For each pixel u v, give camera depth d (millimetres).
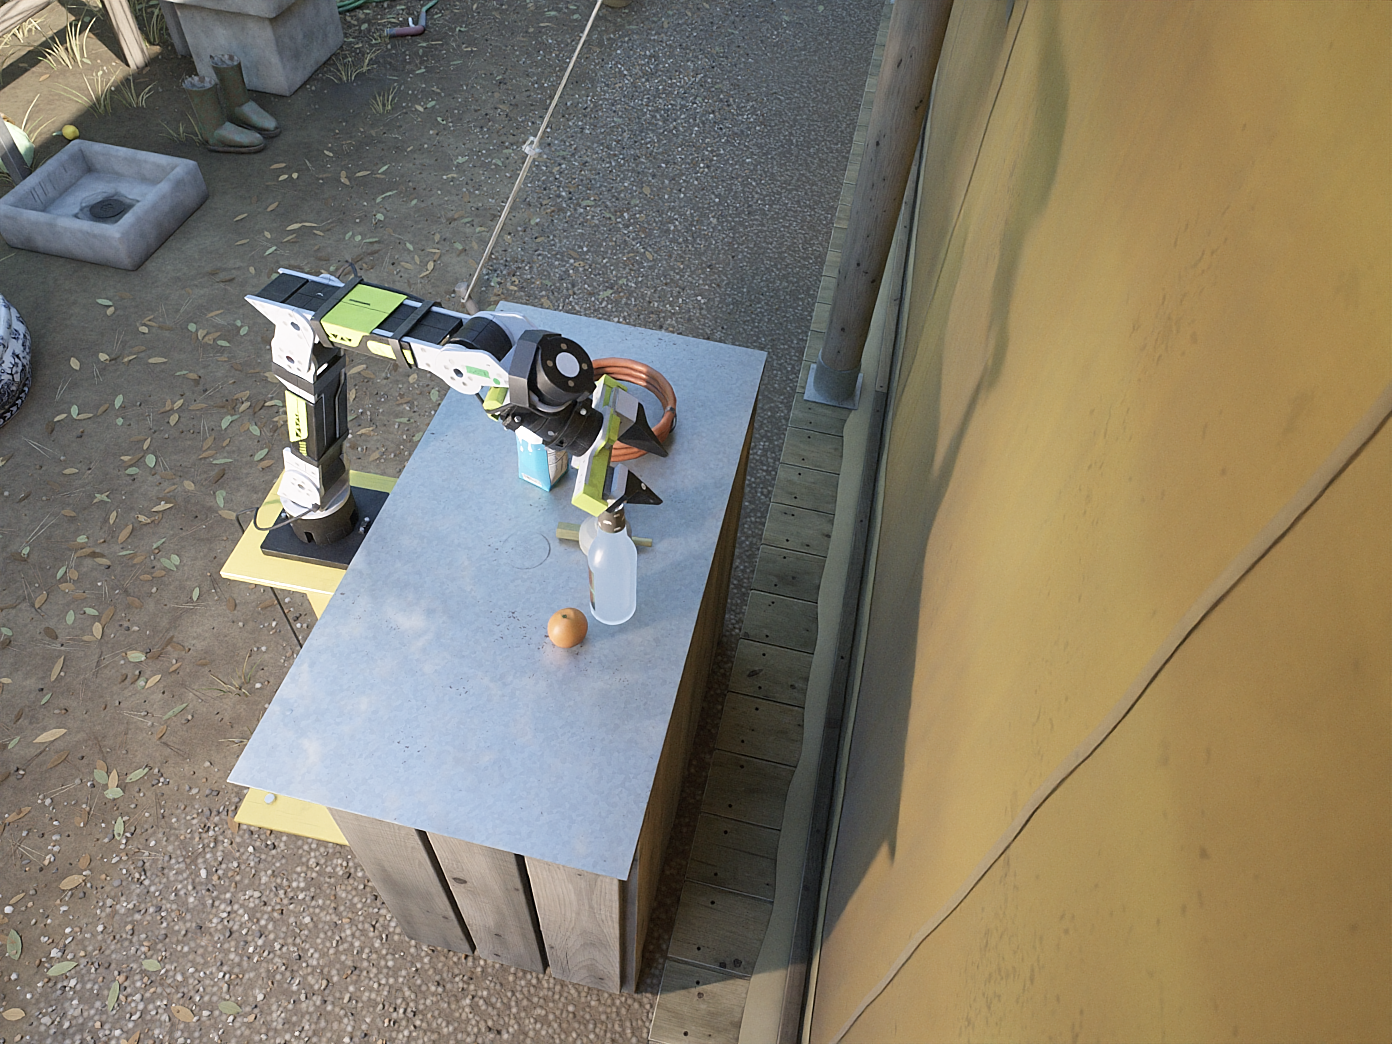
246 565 1362
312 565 1369
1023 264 1155
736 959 1700
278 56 3344
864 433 2548
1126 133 813
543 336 933
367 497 1434
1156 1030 435
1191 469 524
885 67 1938
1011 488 962
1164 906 451
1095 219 857
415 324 991
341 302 1016
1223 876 405
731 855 1817
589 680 1172
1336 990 320
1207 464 505
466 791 1075
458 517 1320
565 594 1250
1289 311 451
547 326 1584
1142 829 492
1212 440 505
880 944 1120
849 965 1309
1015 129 1432
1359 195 410
